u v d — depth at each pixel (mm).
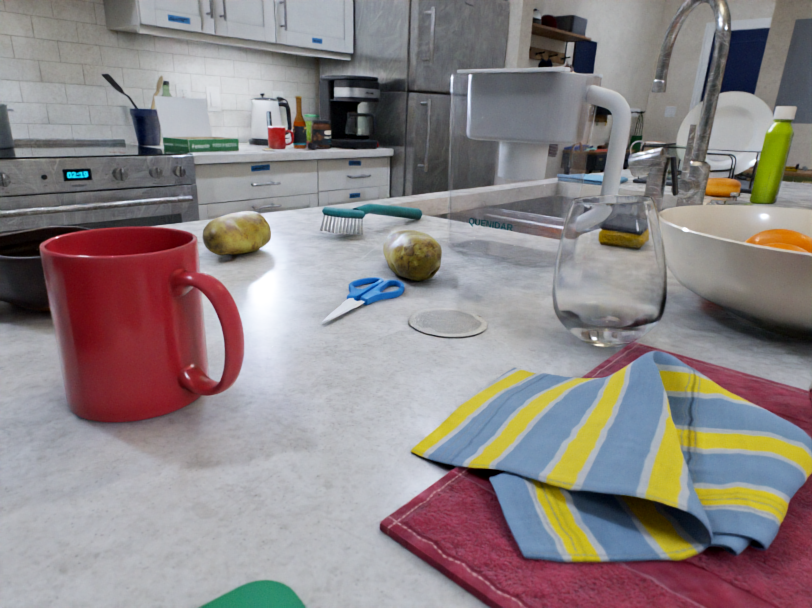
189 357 331
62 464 279
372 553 229
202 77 2670
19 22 2119
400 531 236
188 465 281
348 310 497
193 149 2165
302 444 302
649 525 239
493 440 295
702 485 261
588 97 620
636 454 251
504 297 560
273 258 676
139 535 235
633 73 6229
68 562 221
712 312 537
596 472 249
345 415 332
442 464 289
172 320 314
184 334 324
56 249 323
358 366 396
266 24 2504
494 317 503
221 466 281
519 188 1453
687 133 1772
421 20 2598
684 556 224
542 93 615
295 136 2570
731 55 6063
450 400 354
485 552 226
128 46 2406
